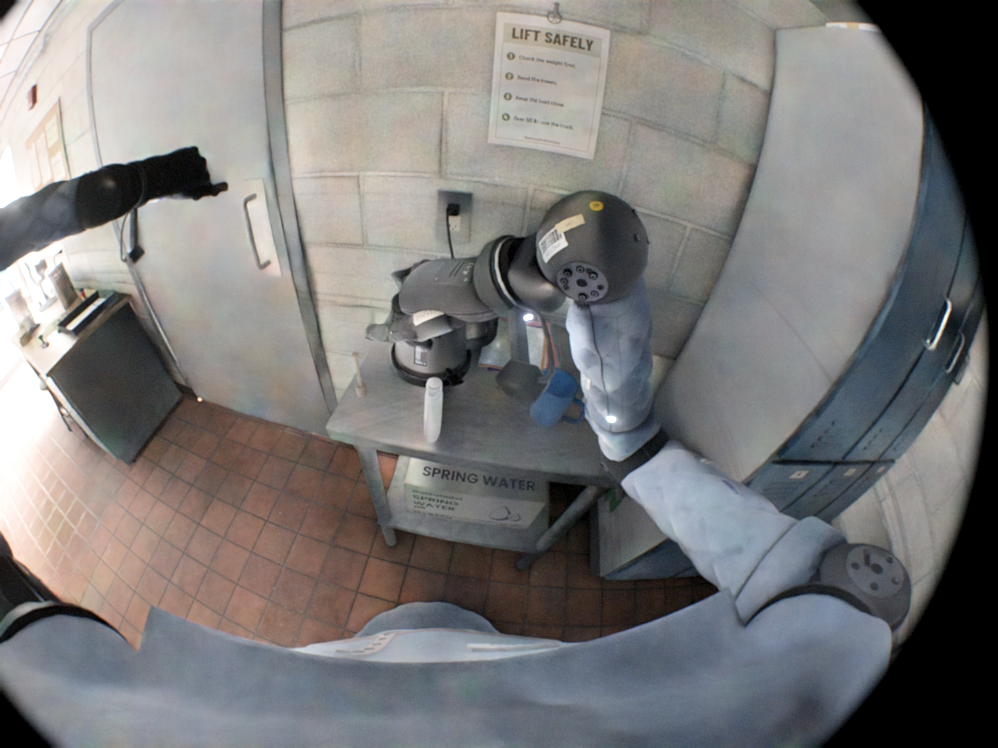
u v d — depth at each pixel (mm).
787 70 225
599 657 88
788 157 333
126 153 714
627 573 868
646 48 386
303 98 602
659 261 691
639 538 808
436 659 126
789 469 395
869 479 352
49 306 1143
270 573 1032
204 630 86
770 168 400
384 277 903
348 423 603
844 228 229
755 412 473
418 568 1113
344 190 754
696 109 434
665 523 241
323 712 65
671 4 287
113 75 488
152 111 612
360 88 576
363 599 1003
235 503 1242
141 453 1343
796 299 376
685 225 613
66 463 1148
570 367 742
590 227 155
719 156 480
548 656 92
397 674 87
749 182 484
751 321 518
